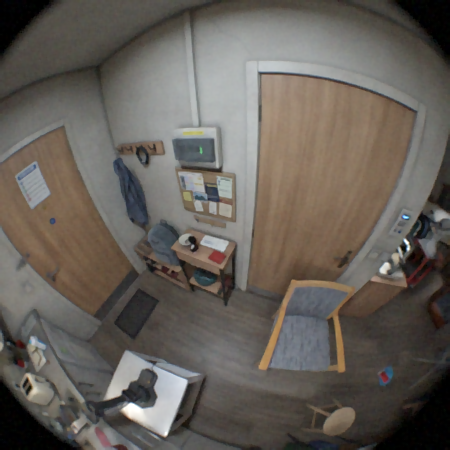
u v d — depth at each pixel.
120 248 1.662
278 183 0.890
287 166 0.807
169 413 0.438
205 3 0.334
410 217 0.540
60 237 0.966
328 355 0.843
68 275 1.051
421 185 0.436
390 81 0.284
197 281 1.648
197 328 1.501
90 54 0.500
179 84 0.733
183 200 1.307
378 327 1.113
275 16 0.329
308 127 0.637
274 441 0.427
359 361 0.898
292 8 0.264
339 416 0.347
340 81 0.429
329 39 0.315
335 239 0.922
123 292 1.770
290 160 0.779
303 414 0.630
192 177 1.118
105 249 1.466
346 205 0.764
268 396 0.876
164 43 0.568
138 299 1.746
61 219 0.960
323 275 1.157
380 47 0.198
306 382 0.916
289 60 0.469
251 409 0.783
